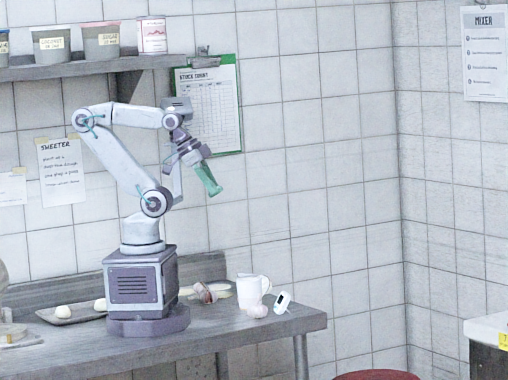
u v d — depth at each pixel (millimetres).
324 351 4248
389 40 4253
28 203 3672
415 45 4164
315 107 4132
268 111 4045
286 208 4115
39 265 3708
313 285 4198
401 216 4351
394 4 4237
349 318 4285
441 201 4152
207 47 3856
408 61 4211
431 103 4130
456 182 4068
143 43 3610
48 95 3669
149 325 3312
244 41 3975
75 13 3684
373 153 4266
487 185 3930
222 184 3988
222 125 3947
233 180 4006
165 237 3907
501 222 3893
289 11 4046
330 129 4170
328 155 4176
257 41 3999
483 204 3960
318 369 4243
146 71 3818
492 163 3894
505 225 3878
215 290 3829
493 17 3771
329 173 4185
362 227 4274
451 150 4069
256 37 3996
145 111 3316
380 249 4321
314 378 4239
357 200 4252
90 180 3762
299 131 4111
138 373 3907
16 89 3618
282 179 4097
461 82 3977
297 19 4064
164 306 3328
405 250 4371
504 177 3852
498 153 3863
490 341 3270
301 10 4068
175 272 3447
